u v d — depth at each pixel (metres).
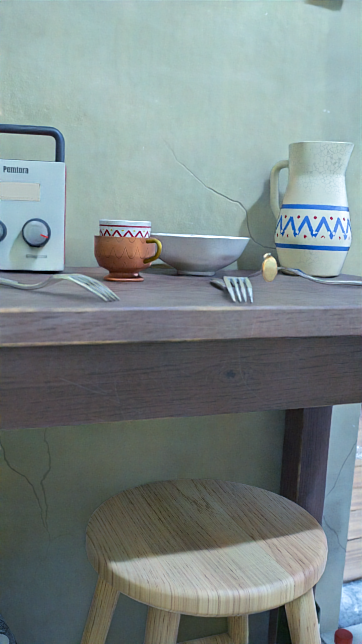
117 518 0.758
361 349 0.641
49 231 0.762
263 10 0.980
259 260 1.051
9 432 0.943
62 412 0.535
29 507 0.973
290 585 0.634
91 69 0.899
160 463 1.045
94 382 0.541
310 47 1.021
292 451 1.075
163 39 0.930
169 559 0.670
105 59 0.904
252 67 0.989
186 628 1.120
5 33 0.849
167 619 0.636
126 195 0.949
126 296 0.576
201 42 0.952
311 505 1.078
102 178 0.932
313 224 0.911
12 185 0.759
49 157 0.899
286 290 0.704
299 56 1.016
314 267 0.928
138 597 0.628
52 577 1.007
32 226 0.755
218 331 0.532
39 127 0.783
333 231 0.912
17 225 0.768
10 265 0.775
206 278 0.823
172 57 0.939
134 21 0.910
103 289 0.540
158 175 0.962
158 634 0.634
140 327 0.506
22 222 0.769
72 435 0.980
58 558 1.005
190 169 0.980
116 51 0.908
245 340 0.589
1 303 0.490
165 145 0.959
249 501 0.824
